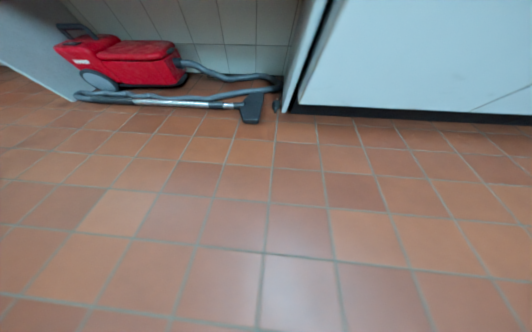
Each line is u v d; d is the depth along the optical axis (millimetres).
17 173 389
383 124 501
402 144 444
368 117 519
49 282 253
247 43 596
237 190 356
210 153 427
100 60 505
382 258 272
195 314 229
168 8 507
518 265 264
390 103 386
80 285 251
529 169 388
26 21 451
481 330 217
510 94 328
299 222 311
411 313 228
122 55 480
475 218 314
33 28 466
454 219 313
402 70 296
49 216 321
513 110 372
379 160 408
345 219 314
